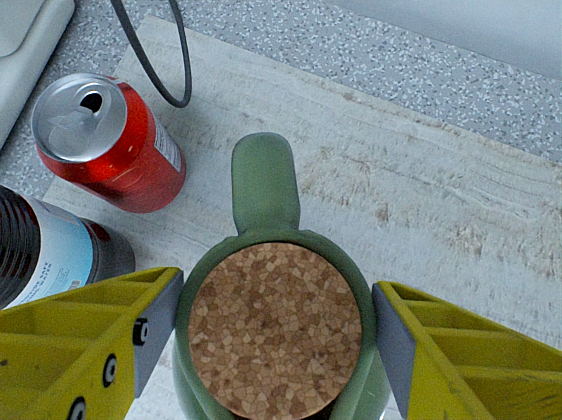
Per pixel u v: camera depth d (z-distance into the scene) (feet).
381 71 1.154
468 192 1.054
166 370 0.999
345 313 0.262
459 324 0.275
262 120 1.129
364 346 0.293
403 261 1.025
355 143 1.100
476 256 1.018
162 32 1.207
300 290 0.268
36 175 1.142
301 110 1.129
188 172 1.107
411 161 1.080
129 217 1.089
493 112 1.110
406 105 1.128
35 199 0.715
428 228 1.040
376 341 0.298
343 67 1.163
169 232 1.074
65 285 0.736
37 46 1.124
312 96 1.136
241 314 0.264
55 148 0.763
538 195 1.043
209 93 1.155
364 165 1.085
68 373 0.175
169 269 0.327
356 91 1.132
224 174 1.101
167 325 0.292
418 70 1.149
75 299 0.267
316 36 1.190
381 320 0.295
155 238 1.072
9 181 1.143
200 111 1.145
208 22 1.219
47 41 1.151
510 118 1.104
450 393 0.182
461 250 1.023
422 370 0.218
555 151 1.077
